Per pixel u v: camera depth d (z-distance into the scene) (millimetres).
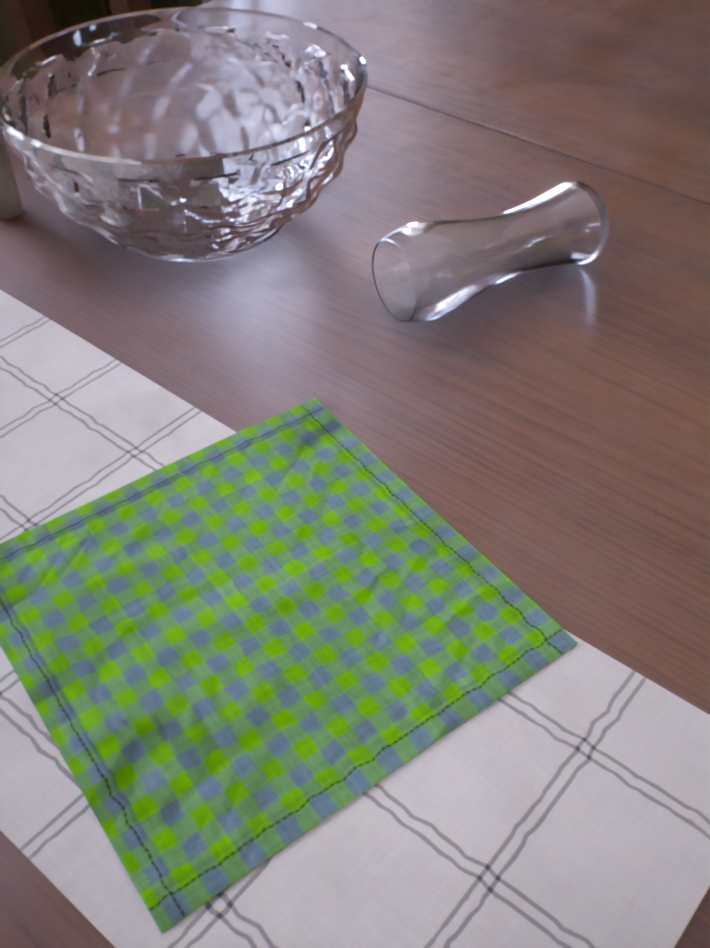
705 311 595
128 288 612
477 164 732
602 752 380
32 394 537
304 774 372
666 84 838
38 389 540
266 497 478
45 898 340
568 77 848
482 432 515
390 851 352
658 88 832
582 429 517
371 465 495
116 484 486
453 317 590
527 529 466
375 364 557
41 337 574
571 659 411
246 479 487
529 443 509
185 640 417
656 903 338
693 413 526
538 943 329
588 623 426
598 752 380
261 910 336
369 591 436
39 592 435
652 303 601
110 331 580
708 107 805
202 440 510
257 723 388
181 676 404
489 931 331
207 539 458
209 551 453
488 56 882
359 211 681
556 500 479
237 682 402
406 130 773
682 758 378
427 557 450
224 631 420
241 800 364
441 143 757
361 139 762
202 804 363
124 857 349
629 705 395
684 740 384
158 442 508
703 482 488
